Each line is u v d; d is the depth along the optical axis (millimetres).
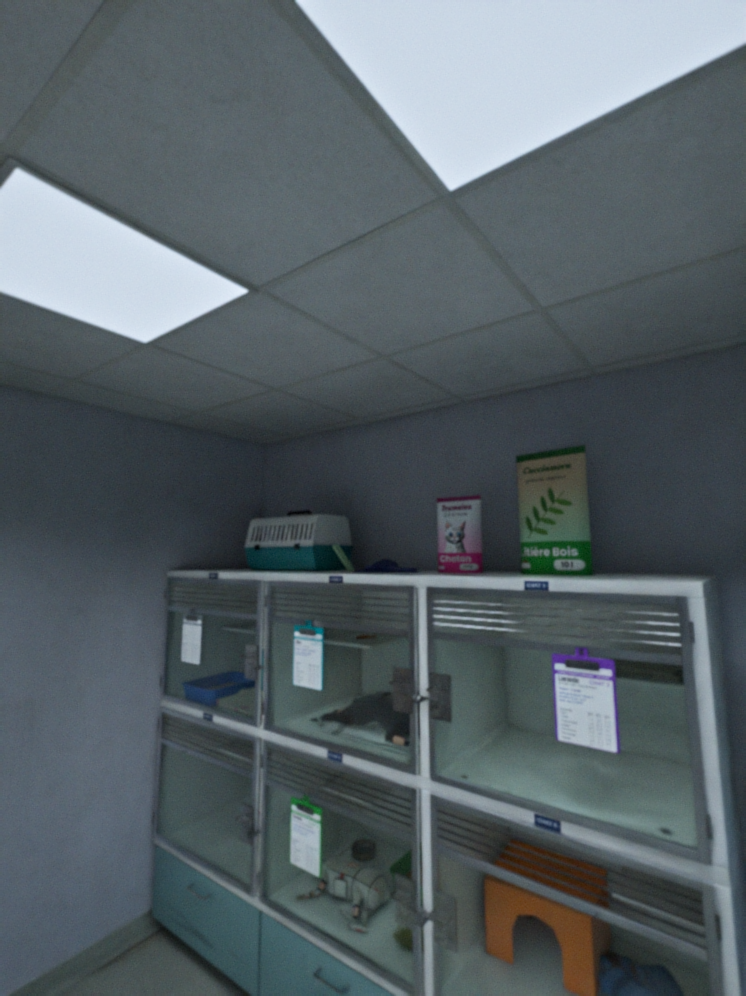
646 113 854
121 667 2470
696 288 1413
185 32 719
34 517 2221
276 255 1248
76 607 2328
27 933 2080
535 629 2110
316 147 921
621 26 709
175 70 775
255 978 2002
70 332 1667
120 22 706
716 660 1418
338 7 682
